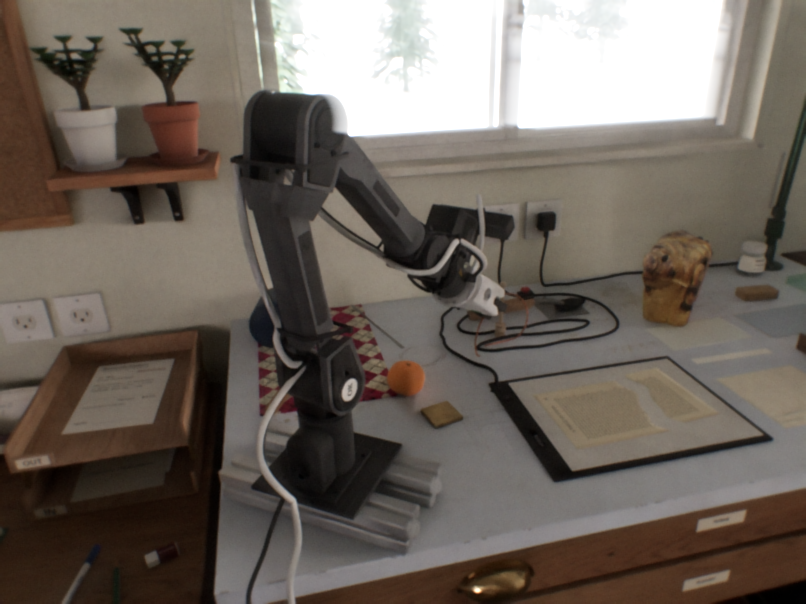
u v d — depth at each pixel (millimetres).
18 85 974
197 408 1182
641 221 1368
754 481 764
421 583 739
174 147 979
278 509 665
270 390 979
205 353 1252
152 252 1144
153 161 1025
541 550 766
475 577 748
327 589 665
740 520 835
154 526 908
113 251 1127
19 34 942
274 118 552
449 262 812
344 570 660
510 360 1054
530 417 891
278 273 602
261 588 642
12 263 1094
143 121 1051
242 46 1084
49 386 1045
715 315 1192
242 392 983
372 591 725
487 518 718
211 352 1254
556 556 777
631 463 792
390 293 1295
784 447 822
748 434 841
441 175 1215
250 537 701
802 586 1365
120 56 1004
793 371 996
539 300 1210
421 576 734
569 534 721
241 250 1182
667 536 813
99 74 1007
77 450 921
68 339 1174
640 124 1368
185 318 1211
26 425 939
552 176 1273
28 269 1105
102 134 951
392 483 752
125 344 1170
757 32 1302
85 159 958
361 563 663
